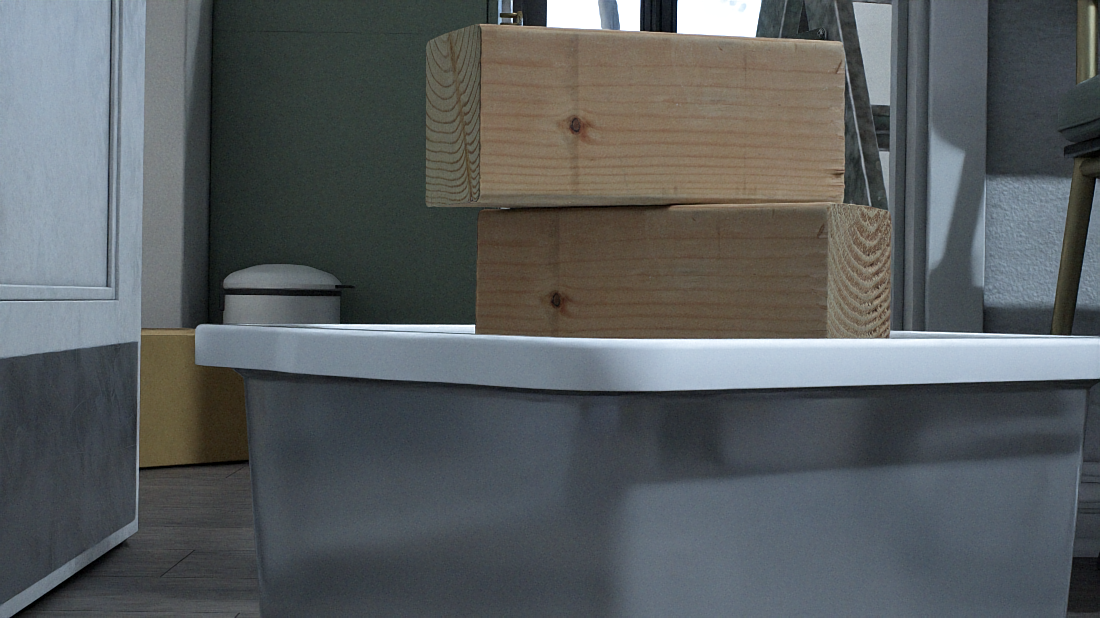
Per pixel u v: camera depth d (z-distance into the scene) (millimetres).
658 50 971
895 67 1963
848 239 954
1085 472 1914
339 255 3351
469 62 952
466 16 3353
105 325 1717
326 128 3349
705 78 981
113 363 1750
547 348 809
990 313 1917
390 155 3352
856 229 964
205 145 3299
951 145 1902
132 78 1827
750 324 953
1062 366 1004
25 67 1441
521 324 1021
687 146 978
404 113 3352
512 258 1024
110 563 1739
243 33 3346
